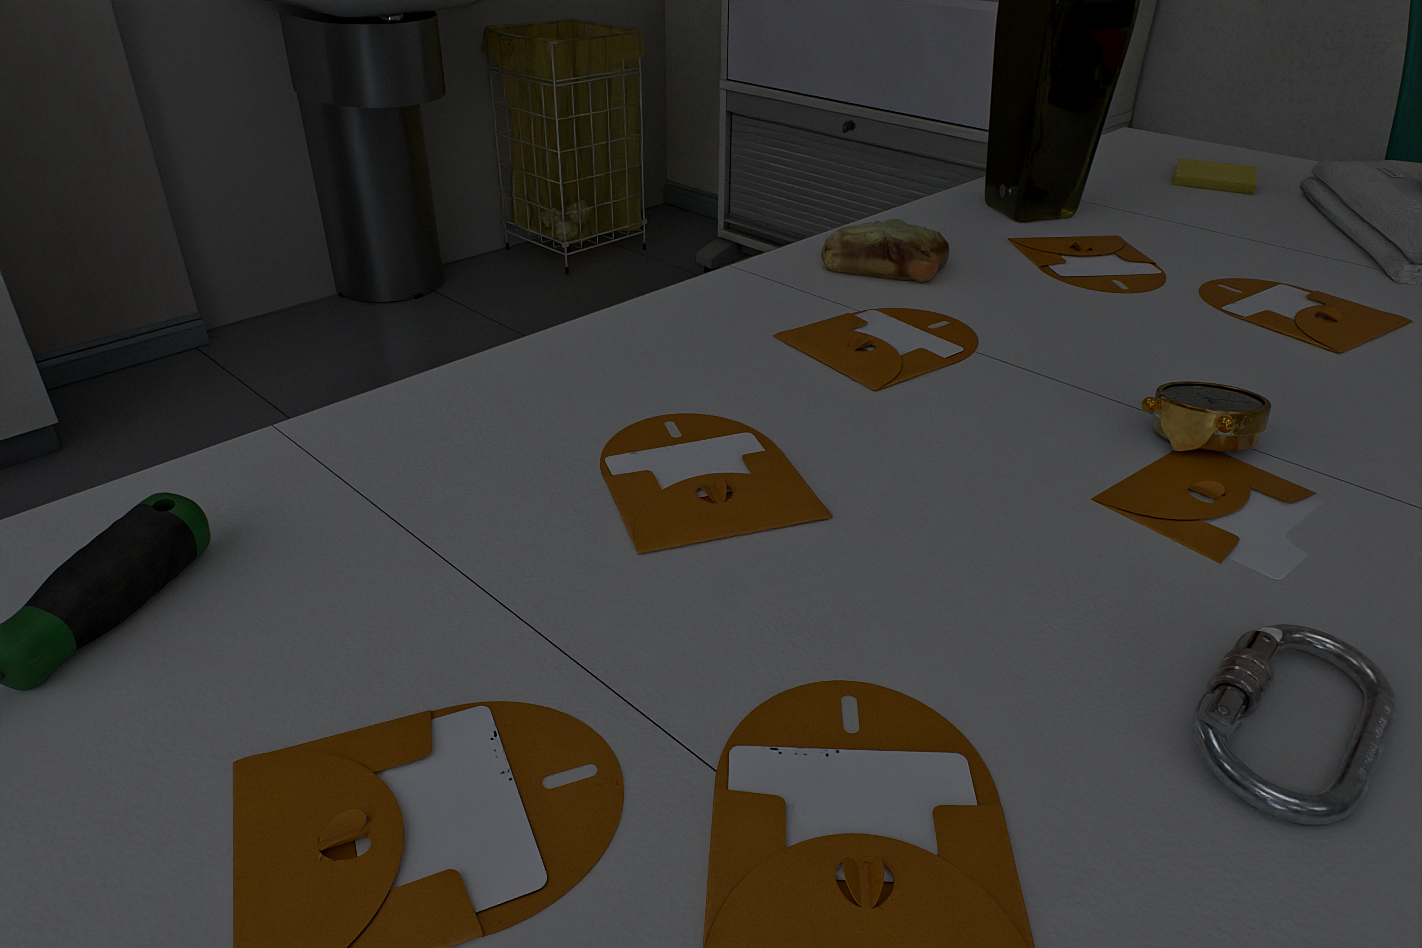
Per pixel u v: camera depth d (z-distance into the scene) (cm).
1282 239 86.8
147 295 218.4
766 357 64.9
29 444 185.0
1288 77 192.1
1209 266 80.7
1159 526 48.7
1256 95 197.1
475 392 60.2
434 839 32.6
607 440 55.4
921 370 63.0
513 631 41.7
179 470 52.2
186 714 37.4
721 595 43.9
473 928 29.9
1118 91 204.2
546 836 32.9
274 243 241.4
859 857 32.0
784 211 241.1
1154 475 52.6
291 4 205.3
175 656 40.1
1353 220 86.8
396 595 43.6
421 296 256.7
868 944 29.5
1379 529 48.9
